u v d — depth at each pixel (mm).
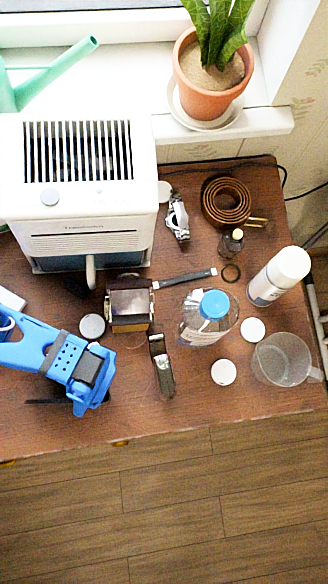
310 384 947
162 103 891
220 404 920
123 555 1605
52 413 887
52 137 777
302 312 982
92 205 691
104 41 897
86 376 654
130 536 1621
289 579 1636
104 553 1601
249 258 1000
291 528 1676
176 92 895
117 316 844
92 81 888
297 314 980
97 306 944
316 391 945
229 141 1014
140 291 840
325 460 1743
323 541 1676
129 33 887
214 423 911
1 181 687
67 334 662
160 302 958
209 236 1004
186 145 1003
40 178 755
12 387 892
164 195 1008
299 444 1748
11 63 881
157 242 989
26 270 949
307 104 928
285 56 825
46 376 660
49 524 1606
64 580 1571
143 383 916
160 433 898
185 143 995
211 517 1659
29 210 680
